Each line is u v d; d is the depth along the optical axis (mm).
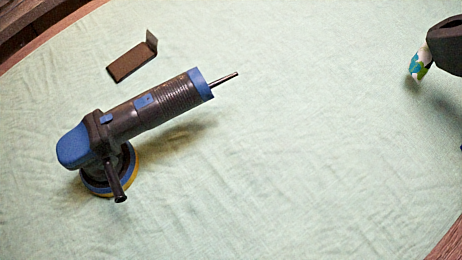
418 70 492
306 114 535
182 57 609
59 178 517
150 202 488
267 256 439
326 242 440
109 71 602
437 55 442
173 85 442
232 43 615
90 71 618
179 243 457
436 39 416
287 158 503
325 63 579
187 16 661
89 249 458
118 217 480
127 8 695
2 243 466
